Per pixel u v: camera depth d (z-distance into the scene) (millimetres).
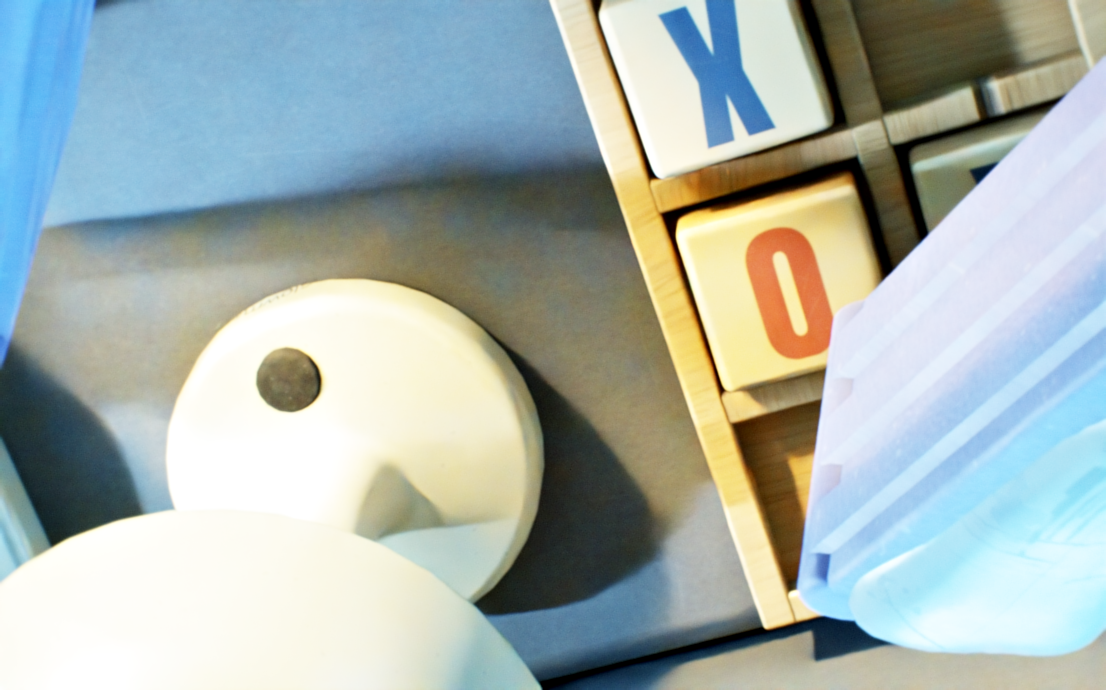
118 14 599
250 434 611
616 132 584
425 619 453
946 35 579
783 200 580
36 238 117
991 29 578
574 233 611
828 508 122
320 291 610
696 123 573
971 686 602
